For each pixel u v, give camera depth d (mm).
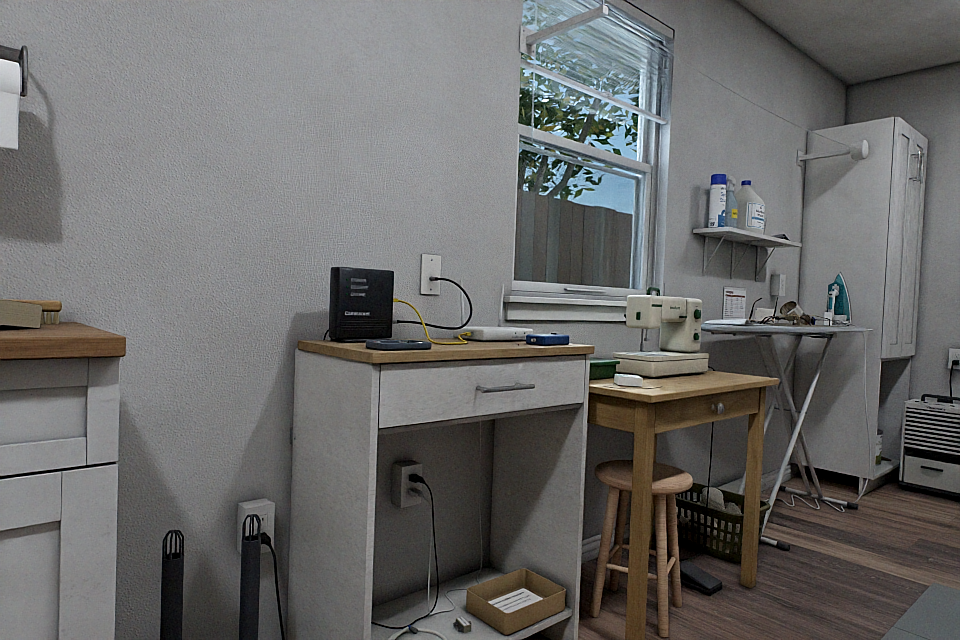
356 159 1592
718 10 2783
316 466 1399
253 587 1248
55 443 851
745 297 3085
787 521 2840
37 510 841
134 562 1289
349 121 1574
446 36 1767
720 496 2535
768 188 3212
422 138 1728
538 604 1618
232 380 1407
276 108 1445
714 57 2779
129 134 1245
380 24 1621
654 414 1674
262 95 1422
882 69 3619
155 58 1270
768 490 3324
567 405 1647
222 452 1400
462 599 1735
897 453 3649
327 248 1550
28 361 826
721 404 1875
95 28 1198
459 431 1872
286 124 1463
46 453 845
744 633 1837
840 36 3212
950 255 3489
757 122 3092
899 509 3081
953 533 2765
